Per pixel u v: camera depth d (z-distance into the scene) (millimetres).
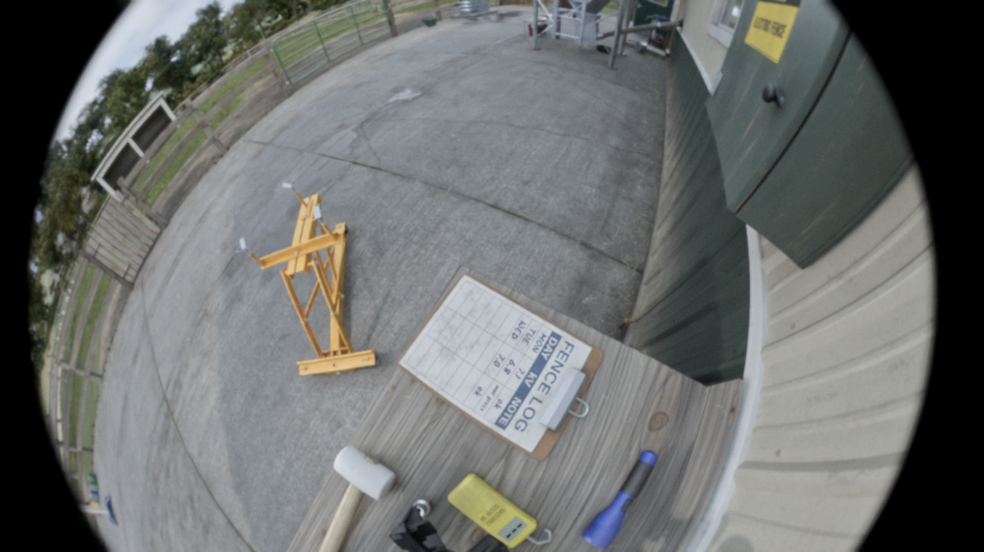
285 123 2852
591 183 1793
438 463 409
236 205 2124
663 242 1306
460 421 439
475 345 489
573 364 462
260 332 1464
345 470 351
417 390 465
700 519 246
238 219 2007
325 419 1228
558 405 424
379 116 2439
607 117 2213
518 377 460
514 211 1707
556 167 1875
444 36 4020
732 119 305
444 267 1565
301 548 314
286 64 5345
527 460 403
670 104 2204
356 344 1401
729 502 224
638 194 1739
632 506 342
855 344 108
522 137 2059
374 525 355
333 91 3103
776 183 207
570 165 1882
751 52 191
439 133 2158
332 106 2797
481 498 353
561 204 1715
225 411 1224
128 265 1752
